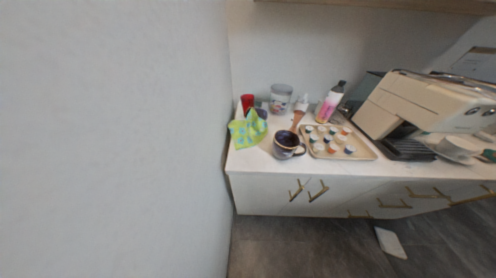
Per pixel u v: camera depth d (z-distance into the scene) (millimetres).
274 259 799
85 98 76
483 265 795
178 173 184
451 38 498
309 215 882
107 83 87
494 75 594
